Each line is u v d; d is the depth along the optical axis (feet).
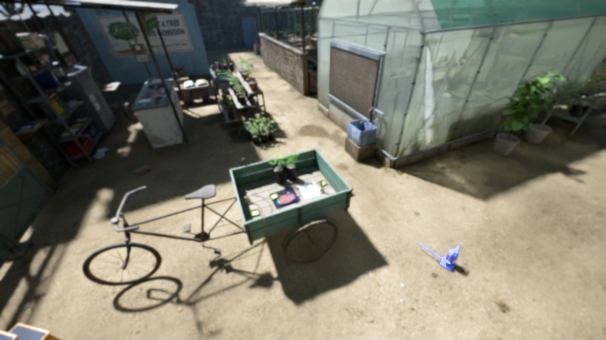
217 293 7.902
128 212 11.056
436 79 10.846
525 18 10.973
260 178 9.658
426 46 9.579
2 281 8.435
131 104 22.679
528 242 9.176
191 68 26.433
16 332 6.497
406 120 11.557
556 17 11.689
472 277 8.116
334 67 15.921
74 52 17.917
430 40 9.493
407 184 12.135
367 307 7.418
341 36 14.455
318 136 16.530
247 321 7.184
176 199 11.679
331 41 15.343
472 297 7.585
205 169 13.687
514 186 11.801
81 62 18.421
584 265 8.358
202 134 17.256
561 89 15.919
